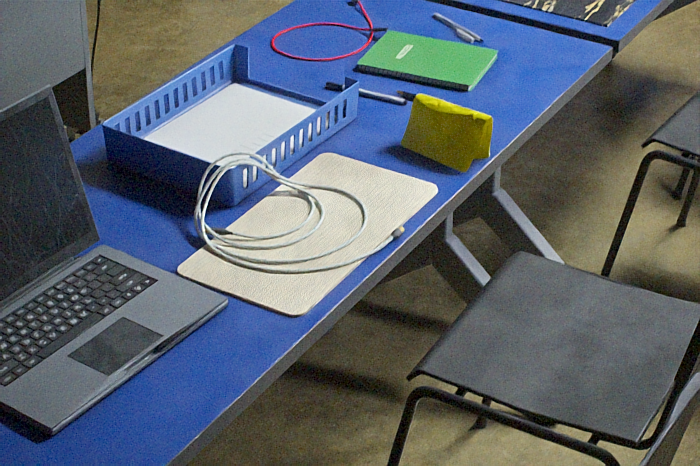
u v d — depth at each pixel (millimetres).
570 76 2624
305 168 2340
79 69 3673
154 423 1826
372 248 2149
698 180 3578
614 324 2543
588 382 2408
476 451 2966
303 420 3044
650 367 2434
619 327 2535
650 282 3466
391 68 2618
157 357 1930
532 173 3884
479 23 2808
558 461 2941
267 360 1934
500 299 2593
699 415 3060
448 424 3035
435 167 2353
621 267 3518
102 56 4455
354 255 2134
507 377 2418
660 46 4535
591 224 3677
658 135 3089
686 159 3036
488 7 2870
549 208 3739
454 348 2474
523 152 3977
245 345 1961
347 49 2710
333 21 2811
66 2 3562
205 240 2151
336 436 3002
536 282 2640
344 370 3184
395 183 2303
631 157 3958
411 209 2239
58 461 1765
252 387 1893
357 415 3058
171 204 2256
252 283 2074
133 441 1798
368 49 2710
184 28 4621
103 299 2021
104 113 4151
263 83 2570
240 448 2970
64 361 1904
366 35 2760
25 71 3501
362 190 2285
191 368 1919
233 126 2444
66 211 2085
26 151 2028
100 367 1895
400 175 2323
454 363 2441
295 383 3145
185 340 1969
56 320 1979
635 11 2862
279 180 2268
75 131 3993
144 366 1912
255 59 2674
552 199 3775
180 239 2175
